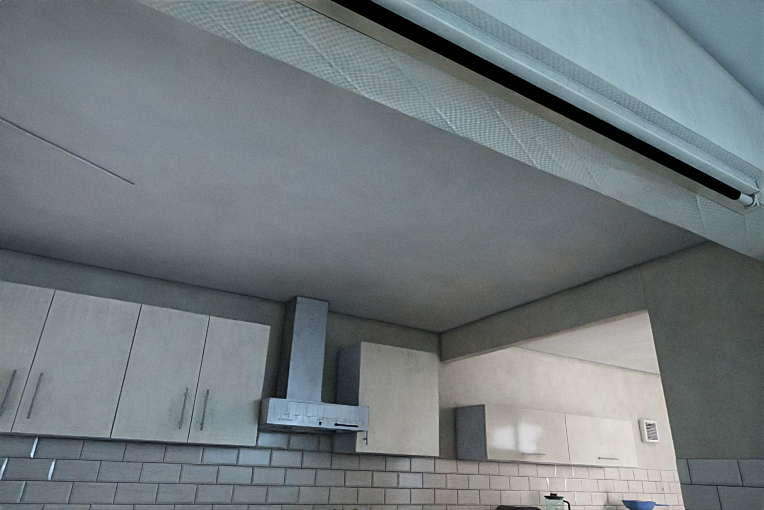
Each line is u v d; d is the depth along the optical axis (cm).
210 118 158.2
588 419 394.2
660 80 119.5
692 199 148.4
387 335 367.1
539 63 101.0
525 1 99.4
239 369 272.4
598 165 134.3
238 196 203.7
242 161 180.1
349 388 315.7
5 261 263.9
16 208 220.8
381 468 329.4
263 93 146.7
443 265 263.9
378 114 153.5
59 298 241.1
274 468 296.0
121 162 183.5
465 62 92.7
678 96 121.7
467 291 300.3
